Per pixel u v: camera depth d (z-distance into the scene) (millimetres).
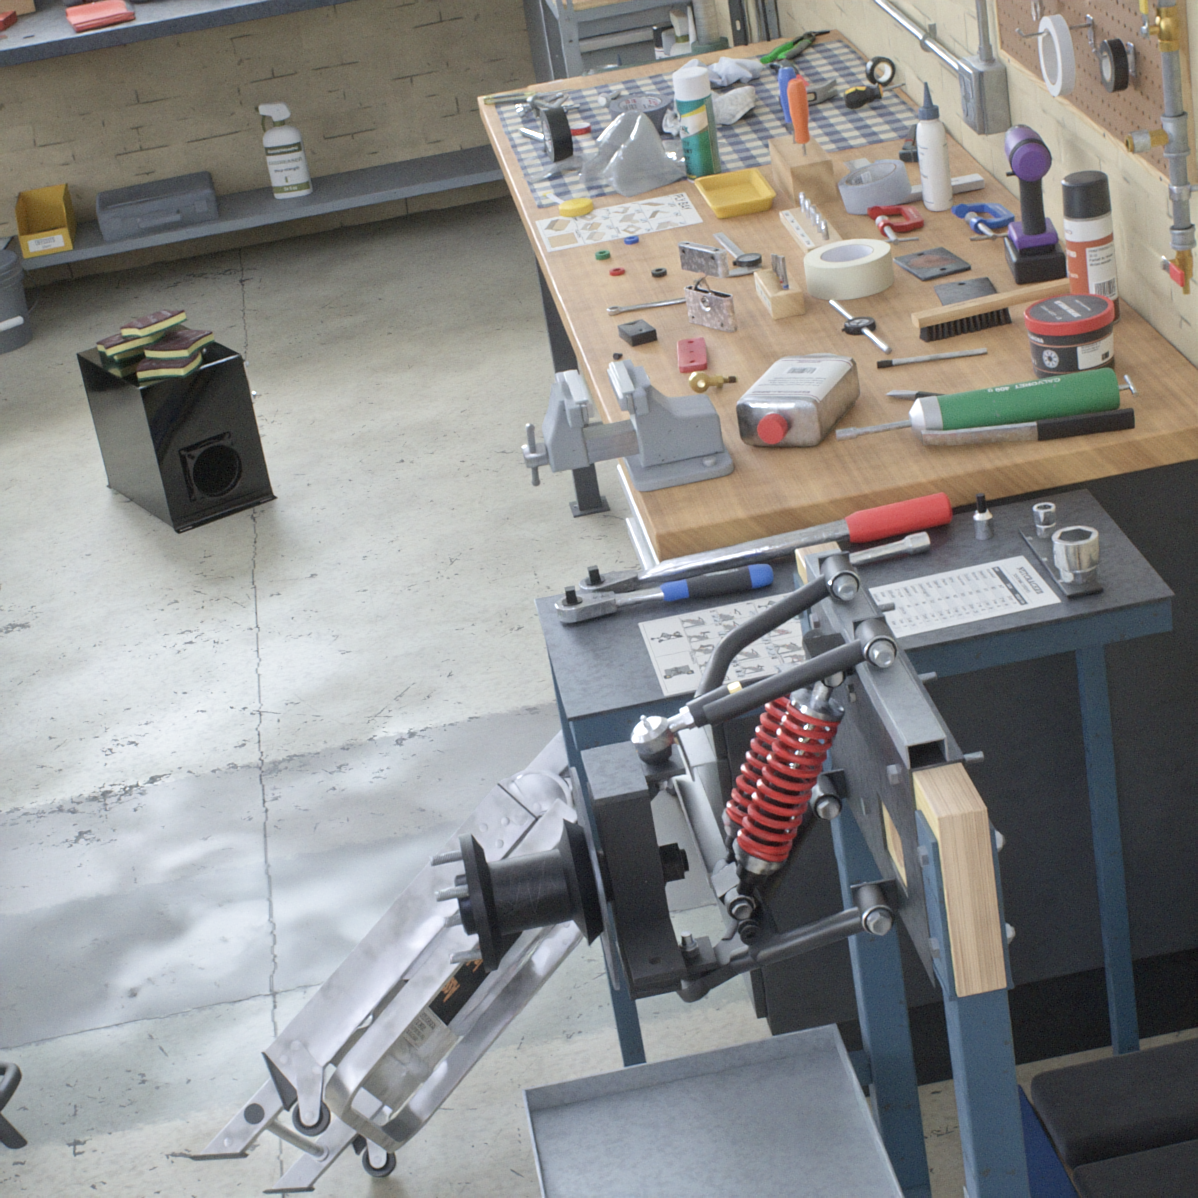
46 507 6342
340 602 5559
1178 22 3182
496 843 3349
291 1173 3699
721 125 4968
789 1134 3000
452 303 7262
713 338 3918
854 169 4571
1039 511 3174
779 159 4497
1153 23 3331
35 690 5404
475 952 2616
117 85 7858
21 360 7418
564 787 3367
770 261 4201
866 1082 3119
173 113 7911
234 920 4442
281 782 4866
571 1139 3057
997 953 2394
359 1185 3725
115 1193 3800
